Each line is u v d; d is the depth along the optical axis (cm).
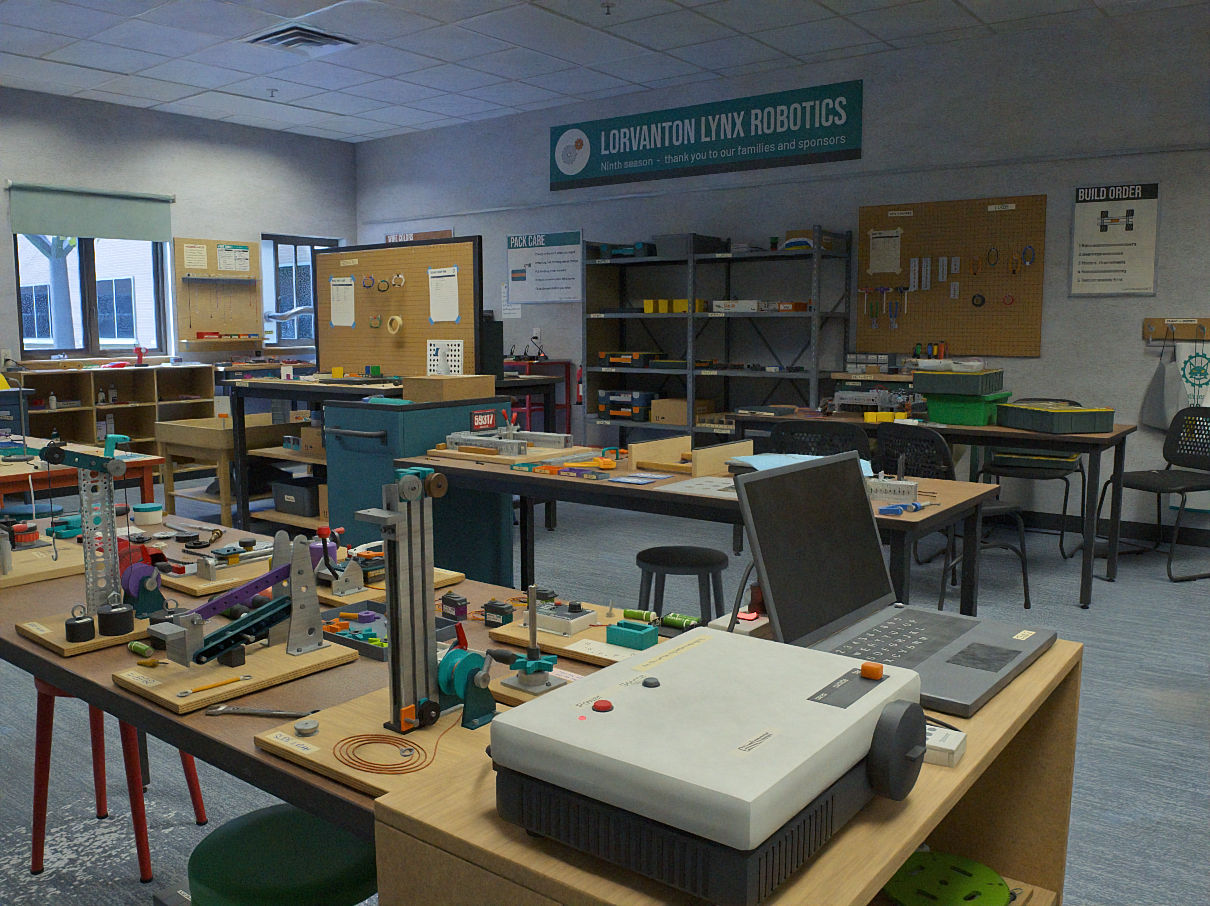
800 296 669.4
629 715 75.3
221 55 618.4
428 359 532.0
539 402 820.1
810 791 68.3
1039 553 525.1
